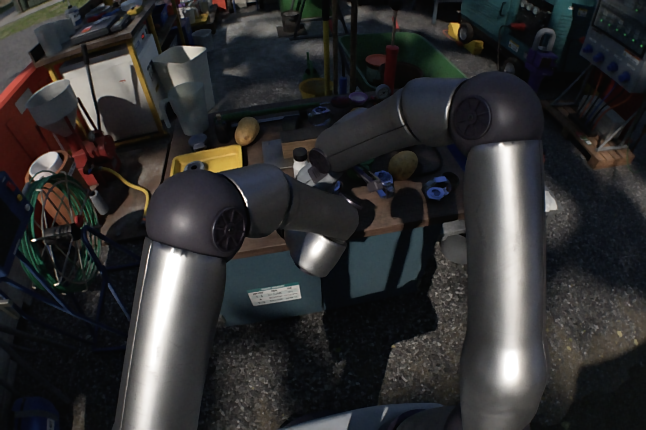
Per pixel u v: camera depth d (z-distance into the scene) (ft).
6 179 2.283
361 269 4.091
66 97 5.337
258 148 3.436
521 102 0.855
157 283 0.875
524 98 0.858
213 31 12.583
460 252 5.103
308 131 3.229
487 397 0.983
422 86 1.127
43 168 5.232
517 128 0.869
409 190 2.990
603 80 8.689
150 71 7.325
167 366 0.869
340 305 4.749
